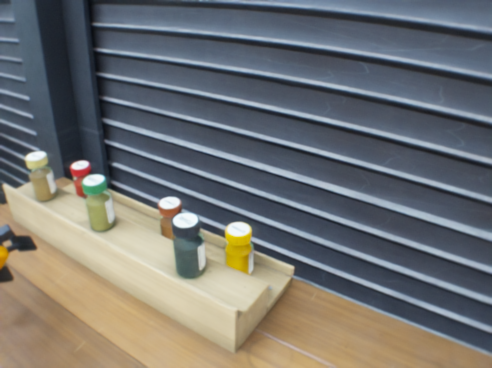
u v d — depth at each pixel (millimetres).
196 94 865
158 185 1082
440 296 739
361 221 776
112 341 628
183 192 1016
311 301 719
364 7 611
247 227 713
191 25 811
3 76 1319
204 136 922
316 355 613
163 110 955
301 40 694
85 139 1130
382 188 727
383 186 725
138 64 943
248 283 655
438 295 741
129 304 703
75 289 730
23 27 965
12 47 1239
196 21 801
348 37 647
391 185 715
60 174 1144
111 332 644
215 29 783
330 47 666
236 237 690
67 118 1087
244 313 599
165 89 913
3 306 679
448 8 543
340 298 725
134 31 899
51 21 954
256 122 824
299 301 720
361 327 663
